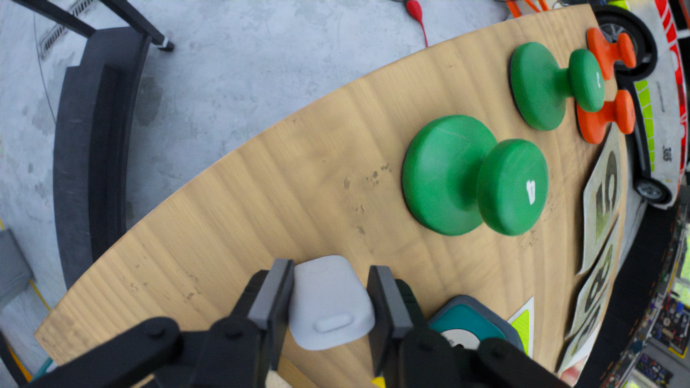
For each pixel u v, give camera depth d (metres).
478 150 0.099
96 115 0.484
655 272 1.579
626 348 1.353
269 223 0.108
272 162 0.103
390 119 0.108
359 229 0.117
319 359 0.131
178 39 0.730
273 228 0.109
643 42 0.530
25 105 0.554
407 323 0.058
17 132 0.566
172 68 0.755
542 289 0.170
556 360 0.247
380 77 0.103
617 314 1.857
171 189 0.859
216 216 0.103
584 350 0.302
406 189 0.110
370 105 0.105
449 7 0.897
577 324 0.209
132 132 0.773
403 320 0.059
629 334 1.441
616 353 1.458
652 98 0.787
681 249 1.345
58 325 0.092
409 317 0.060
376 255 0.122
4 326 0.653
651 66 0.586
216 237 0.105
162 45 0.652
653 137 1.035
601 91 0.074
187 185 0.098
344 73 0.893
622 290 2.029
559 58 0.122
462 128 0.100
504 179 0.068
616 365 1.326
